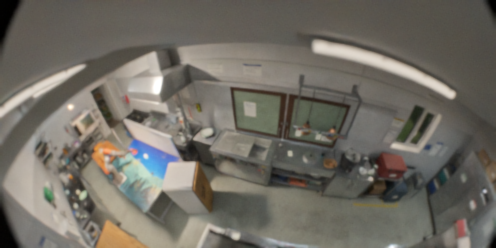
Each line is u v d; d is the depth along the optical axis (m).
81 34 0.179
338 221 2.311
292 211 2.618
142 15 0.259
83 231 1.057
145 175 2.419
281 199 2.846
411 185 2.368
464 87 0.220
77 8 0.072
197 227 2.350
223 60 2.268
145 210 1.859
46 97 0.286
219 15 0.404
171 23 0.431
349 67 1.757
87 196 1.610
